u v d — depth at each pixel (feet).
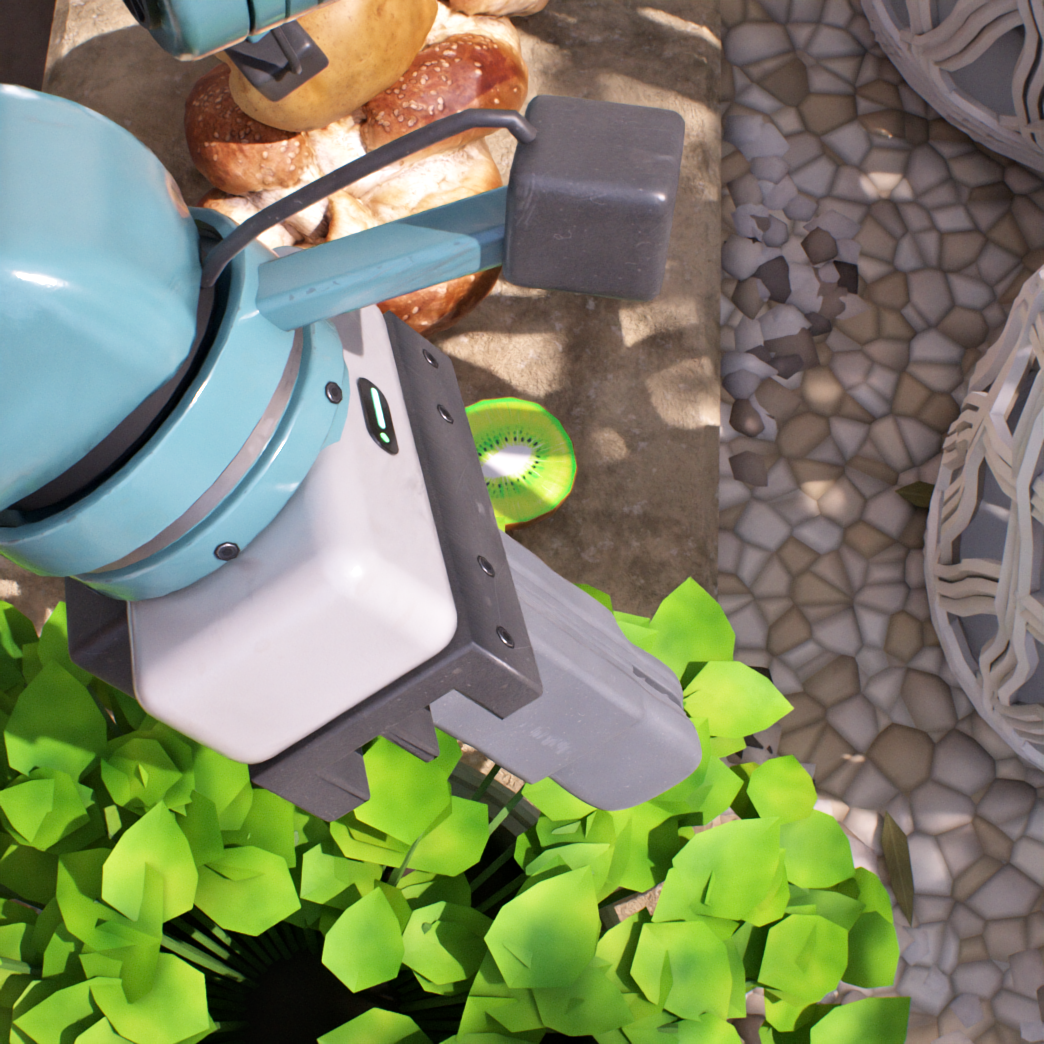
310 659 1.041
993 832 2.707
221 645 1.033
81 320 0.932
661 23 2.888
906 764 2.724
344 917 1.766
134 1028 1.723
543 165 0.944
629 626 2.141
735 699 2.177
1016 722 2.507
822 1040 2.080
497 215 0.988
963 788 2.721
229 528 1.039
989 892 2.685
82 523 1.002
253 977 2.103
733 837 1.935
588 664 1.272
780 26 3.013
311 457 1.051
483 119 0.941
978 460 2.295
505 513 2.552
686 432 2.722
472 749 2.585
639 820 1.963
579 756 1.314
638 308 2.764
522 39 2.863
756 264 2.889
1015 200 2.966
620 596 2.654
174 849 1.760
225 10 1.586
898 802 2.709
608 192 0.938
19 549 1.030
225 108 2.564
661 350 2.750
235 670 1.038
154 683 1.048
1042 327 2.129
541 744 1.297
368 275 1.002
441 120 0.947
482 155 2.677
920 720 2.741
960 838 2.702
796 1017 2.100
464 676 1.076
